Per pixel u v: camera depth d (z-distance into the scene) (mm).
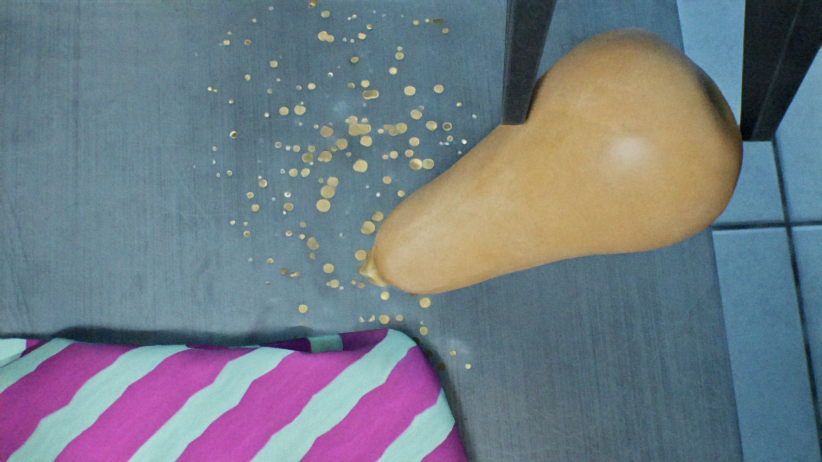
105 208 669
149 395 609
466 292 661
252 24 701
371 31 701
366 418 614
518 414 644
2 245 662
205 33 698
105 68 691
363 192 675
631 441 642
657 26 708
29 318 652
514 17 532
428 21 704
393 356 627
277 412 609
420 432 617
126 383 610
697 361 655
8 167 674
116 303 654
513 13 531
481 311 659
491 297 661
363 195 674
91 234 664
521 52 540
